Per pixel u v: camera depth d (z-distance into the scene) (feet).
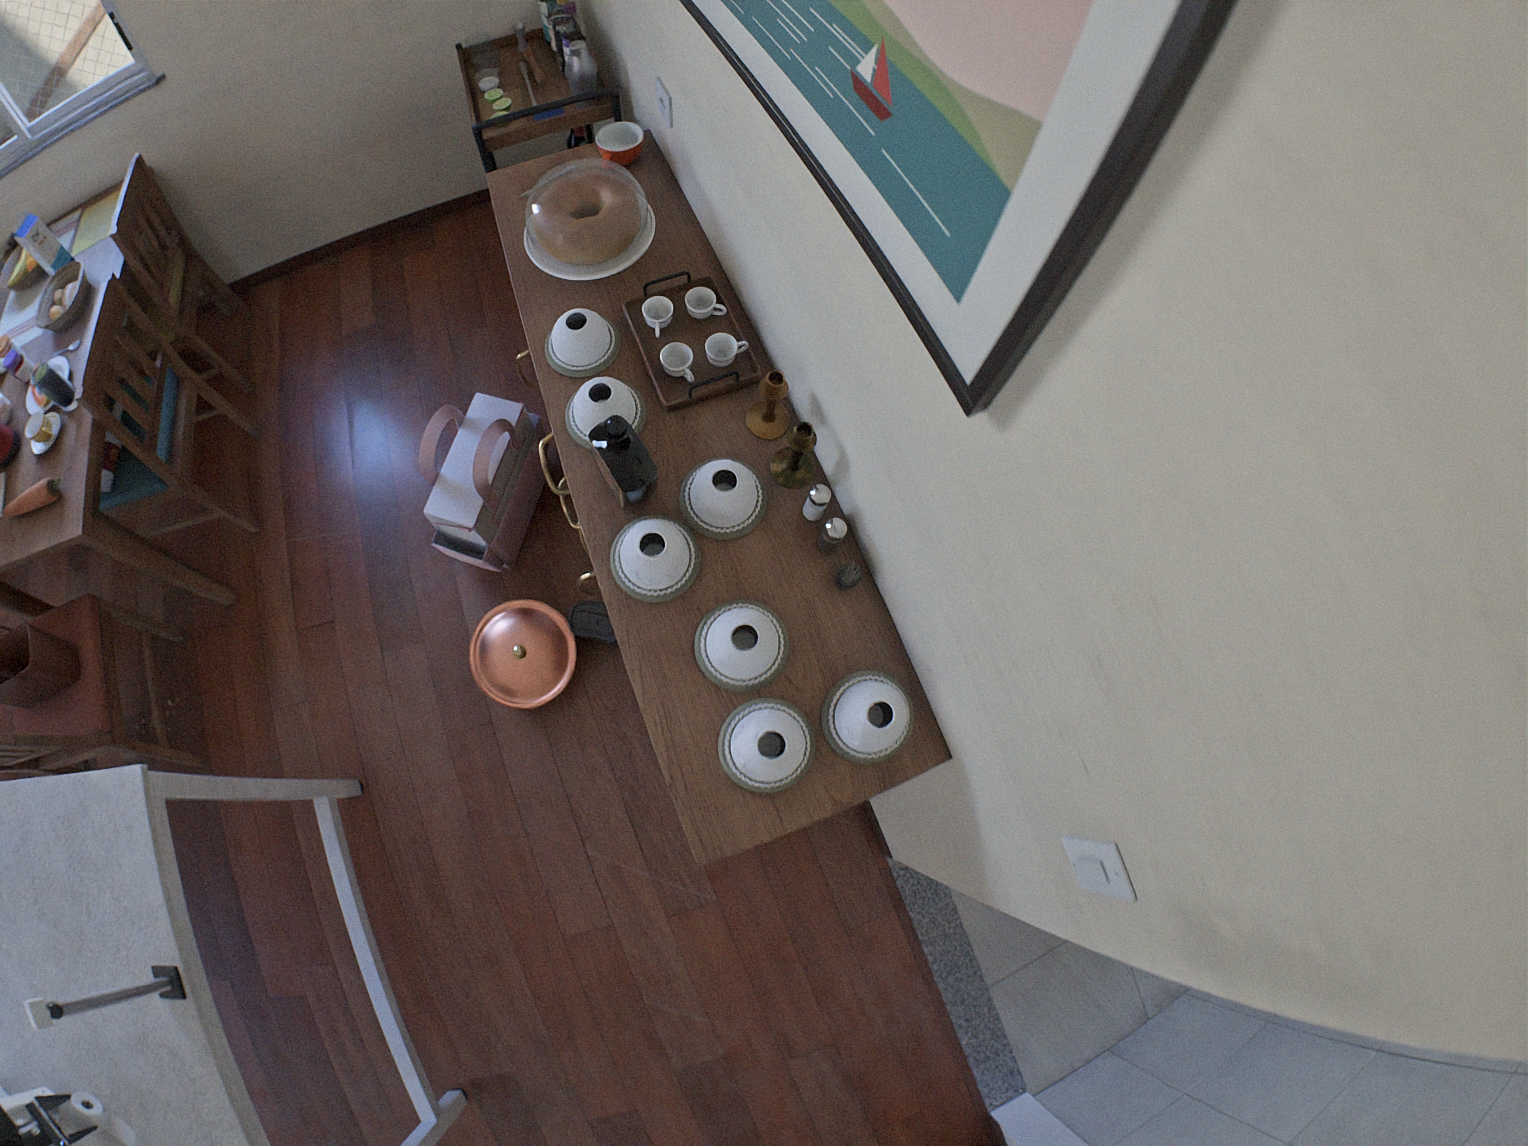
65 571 6.053
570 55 5.155
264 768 5.175
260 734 5.338
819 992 4.267
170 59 5.047
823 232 2.735
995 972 4.203
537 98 5.793
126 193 4.971
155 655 5.648
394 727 5.452
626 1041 4.074
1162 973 1.386
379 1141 3.327
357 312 7.750
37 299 4.962
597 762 5.341
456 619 5.966
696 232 4.599
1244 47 0.752
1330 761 0.838
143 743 4.376
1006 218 1.506
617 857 4.930
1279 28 0.670
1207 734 1.227
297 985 4.118
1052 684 1.938
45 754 3.831
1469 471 0.540
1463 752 0.517
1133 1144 2.200
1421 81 0.470
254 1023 3.828
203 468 6.746
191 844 4.702
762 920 4.629
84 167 5.410
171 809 4.855
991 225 1.575
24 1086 1.289
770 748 2.961
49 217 5.593
